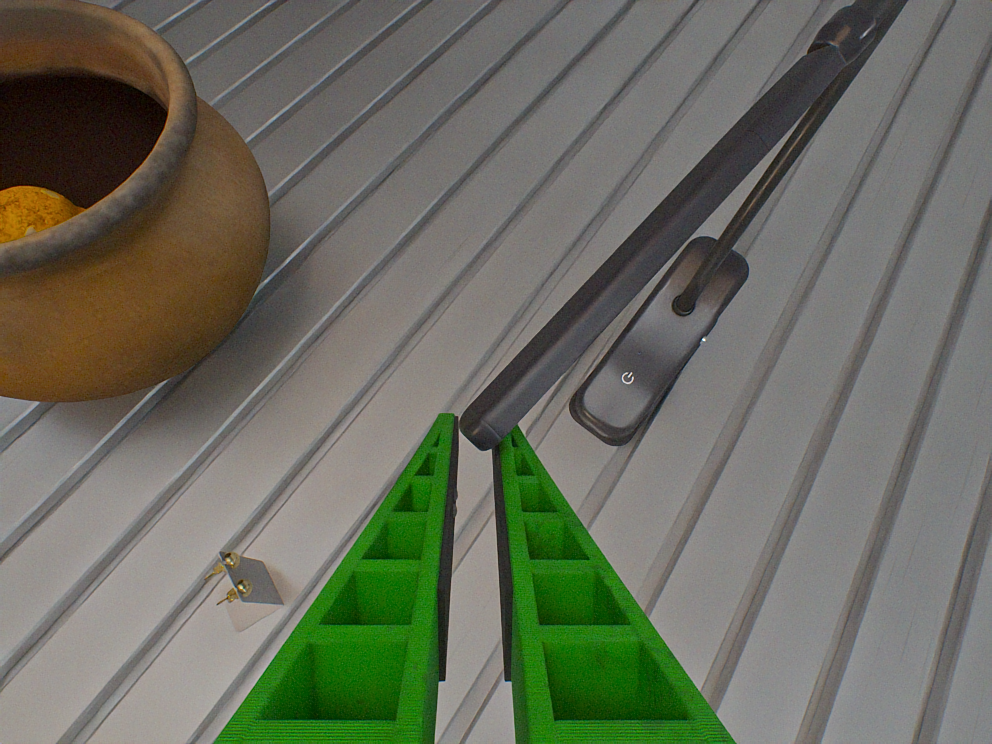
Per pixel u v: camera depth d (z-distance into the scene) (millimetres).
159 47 262
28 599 305
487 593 321
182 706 289
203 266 268
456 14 530
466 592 320
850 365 411
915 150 491
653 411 387
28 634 299
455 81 492
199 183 271
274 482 339
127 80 291
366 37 509
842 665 317
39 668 292
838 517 351
